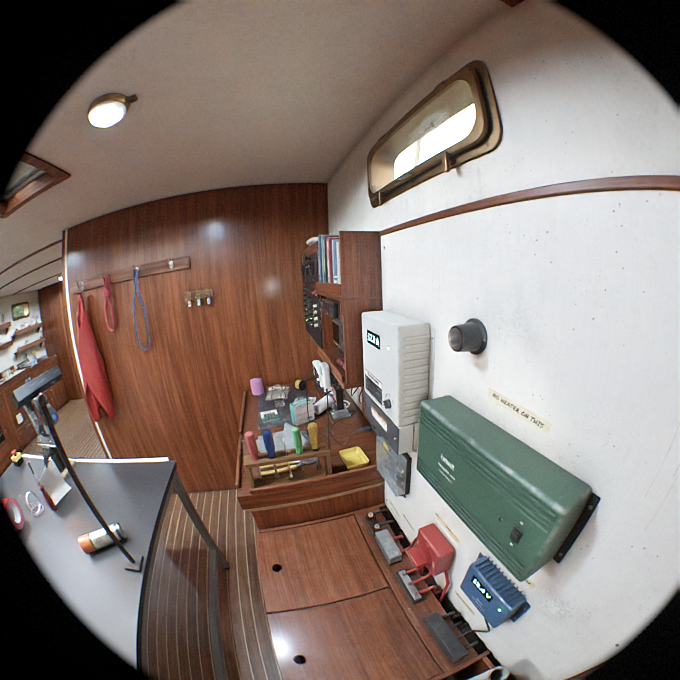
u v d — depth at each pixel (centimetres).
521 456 31.4
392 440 63.3
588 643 12.6
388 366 60.6
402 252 63.2
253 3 16.8
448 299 49.4
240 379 162.9
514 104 30.0
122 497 63.7
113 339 125.4
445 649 36.8
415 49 37.8
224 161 96.2
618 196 16.7
